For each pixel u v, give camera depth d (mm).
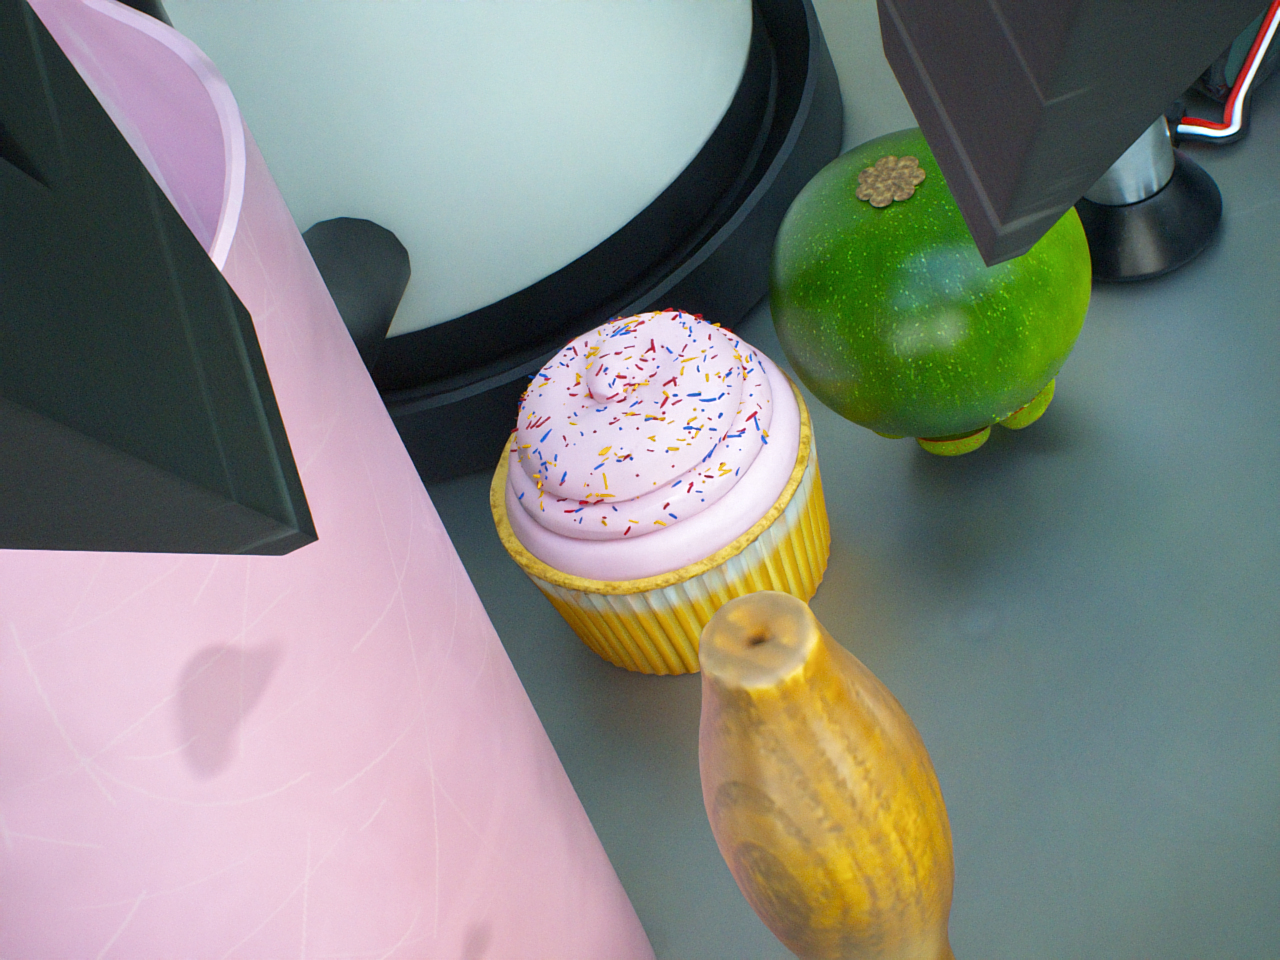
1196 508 455
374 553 311
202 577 279
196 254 91
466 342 511
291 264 298
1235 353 478
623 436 438
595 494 439
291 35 463
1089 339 492
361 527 308
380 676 313
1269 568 441
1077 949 402
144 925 299
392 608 316
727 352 445
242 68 468
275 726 297
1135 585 448
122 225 84
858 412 453
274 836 304
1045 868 415
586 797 456
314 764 305
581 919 375
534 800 360
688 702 464
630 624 456
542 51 481
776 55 563
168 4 460
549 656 482
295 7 459
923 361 438
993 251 89
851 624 464
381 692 314
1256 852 403
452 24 469
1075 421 479
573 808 383
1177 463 464
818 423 501
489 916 346
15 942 293
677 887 437
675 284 509
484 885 343
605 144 498
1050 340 444
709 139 519
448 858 334
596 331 465
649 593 445
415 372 516
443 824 331
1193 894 402
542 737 375
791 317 451
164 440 79
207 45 465
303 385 295
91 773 280
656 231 515
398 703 318
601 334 464
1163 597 444
